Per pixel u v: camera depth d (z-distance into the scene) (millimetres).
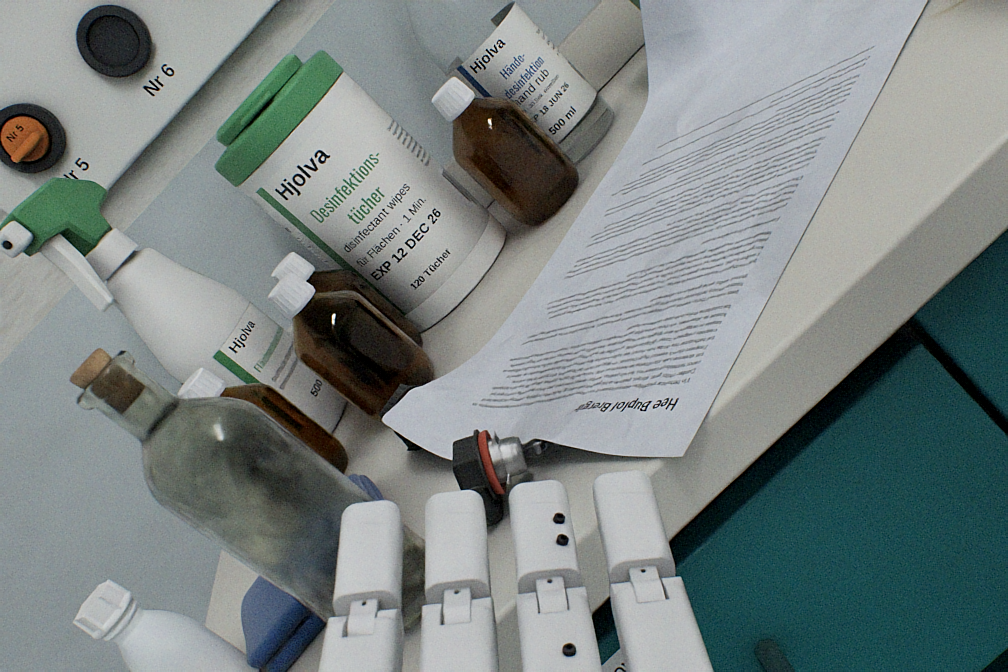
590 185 681
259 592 553
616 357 469
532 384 521
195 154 821
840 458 413
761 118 537
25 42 761
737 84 599
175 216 834
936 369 406
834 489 417
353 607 216
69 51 767
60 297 841
